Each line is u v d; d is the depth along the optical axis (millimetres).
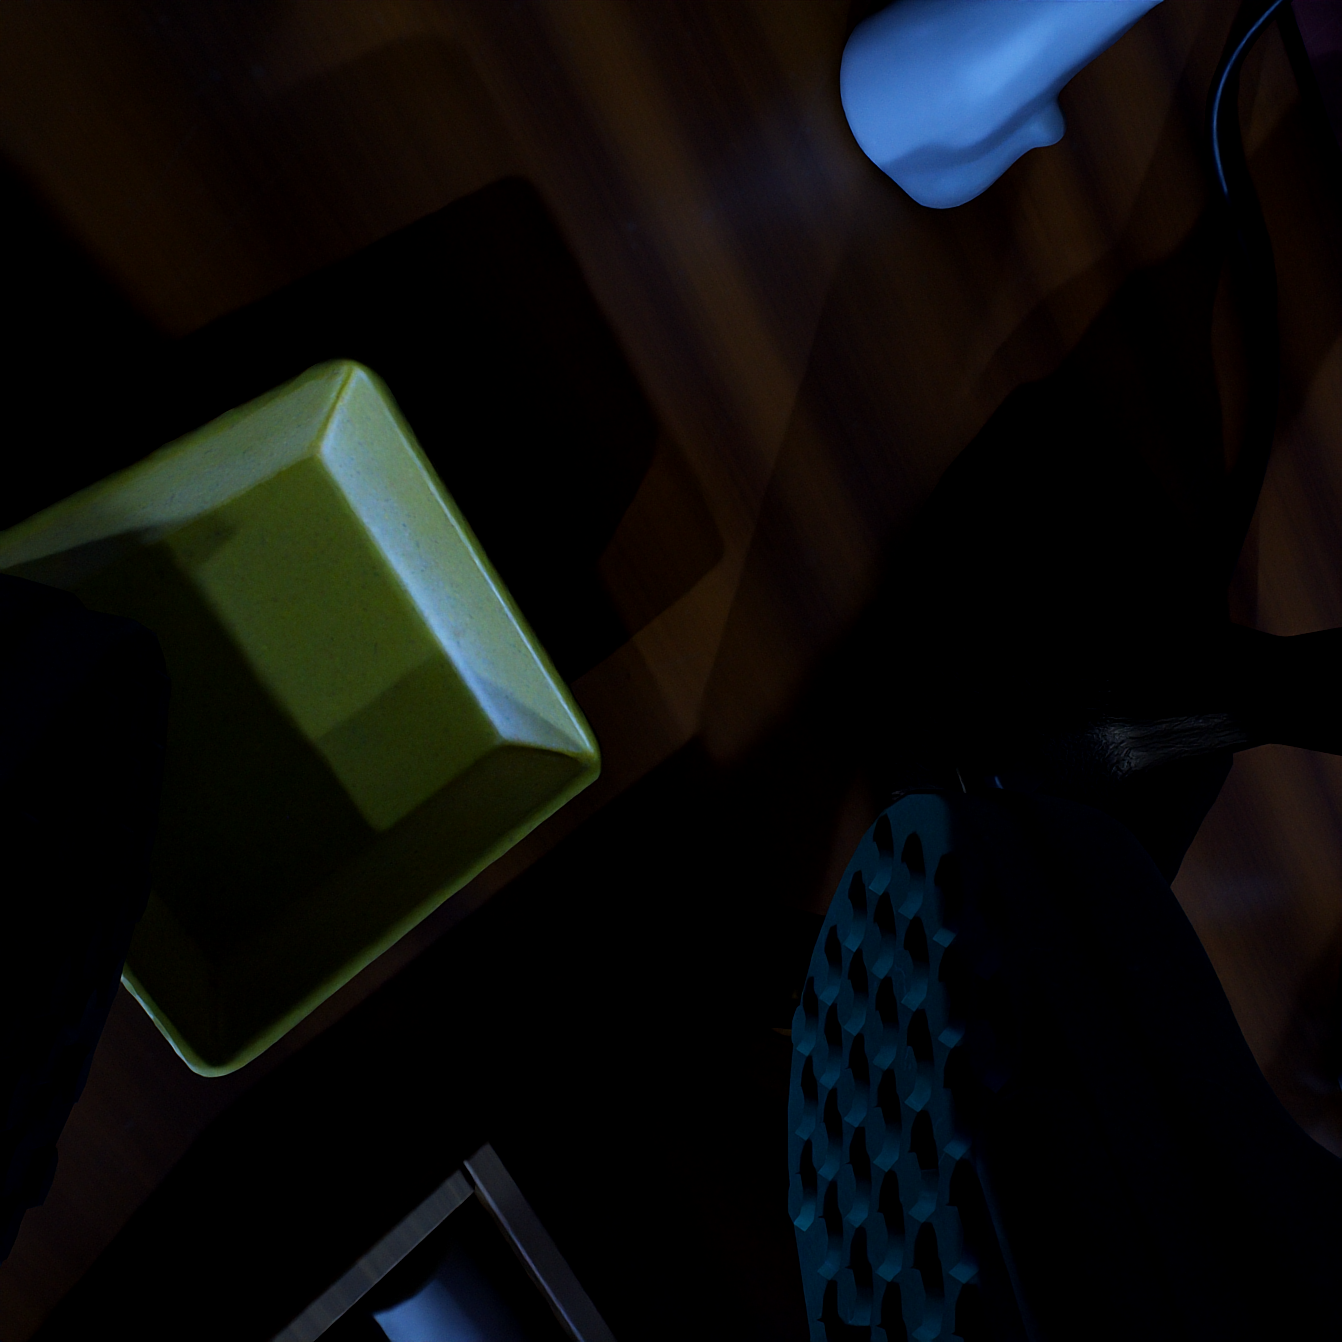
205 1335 200
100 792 54
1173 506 342
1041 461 307
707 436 269
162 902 206
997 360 315
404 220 234
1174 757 288
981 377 312
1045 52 255
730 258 272
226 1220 217
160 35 212
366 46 230
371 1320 210
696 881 268
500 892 244
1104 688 289
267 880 215
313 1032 225
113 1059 208
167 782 207
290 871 217
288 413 207
